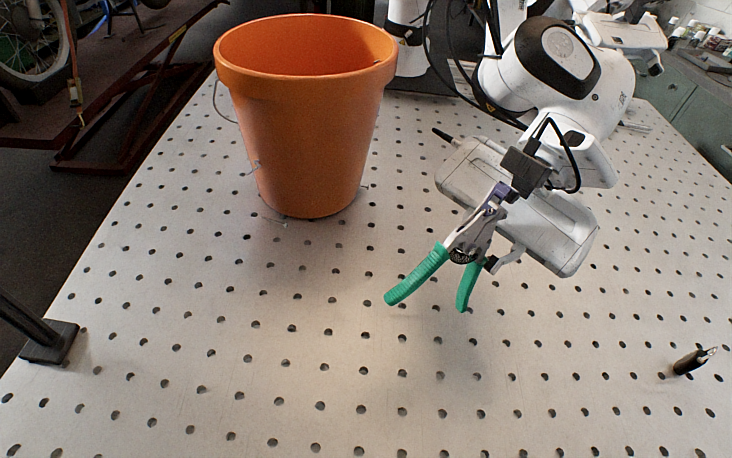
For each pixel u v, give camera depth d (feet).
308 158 1.726
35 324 1.347
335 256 1.952
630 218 2.345
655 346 1.679
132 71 5.724
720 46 4.760
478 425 1.407
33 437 1.214
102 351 1.475
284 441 1.322
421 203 2.270
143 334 1.557
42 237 5.104
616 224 2.290
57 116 4.562
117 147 6.745
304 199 1.960
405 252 2.004
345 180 1.959
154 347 1.522
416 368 1.569
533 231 1.300
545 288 1.899
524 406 1.465
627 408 1.459
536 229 1.299
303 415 1.398
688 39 5.159
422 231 2.115
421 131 2.826
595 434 1.381
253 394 1.437
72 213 5.492
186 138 2.571
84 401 1.321
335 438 1.347
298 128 1.579
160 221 2.021
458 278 1.911
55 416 1.270
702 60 4.388
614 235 2.216
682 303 1.874
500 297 1.846
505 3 1.596
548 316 1.781
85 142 6.816
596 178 1.199
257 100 1.500
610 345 1.677
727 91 3.638
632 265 2.050
